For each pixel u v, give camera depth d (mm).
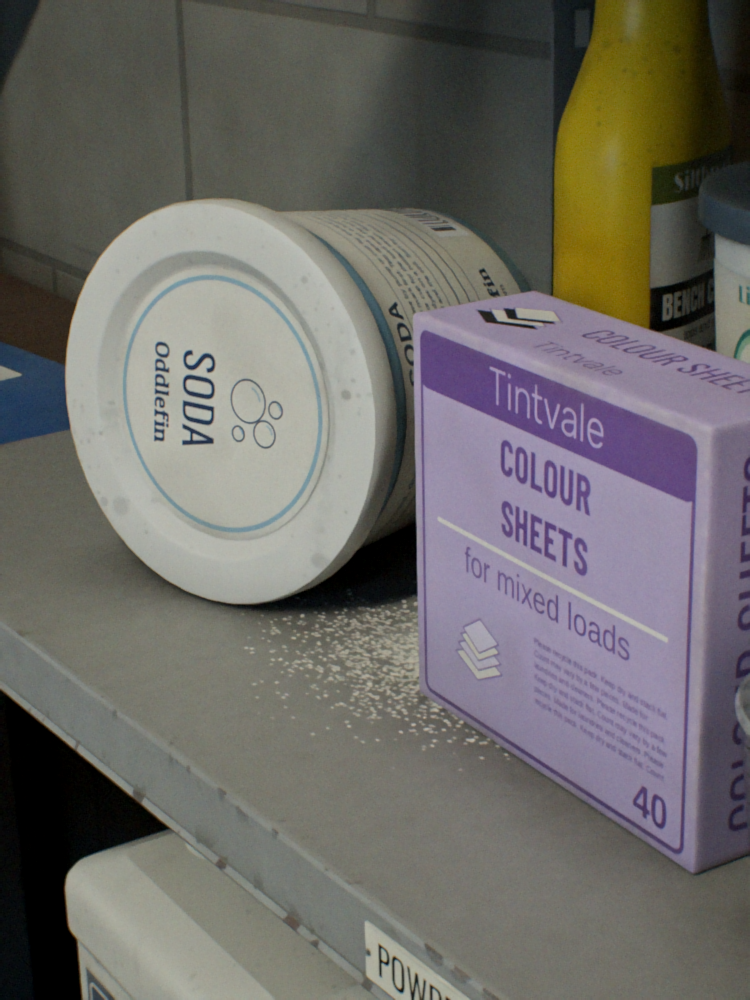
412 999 487
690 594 481
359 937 506
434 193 1128
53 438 845
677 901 493
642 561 495
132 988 806
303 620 660
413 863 513
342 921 511
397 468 645
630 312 810
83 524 749
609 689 518
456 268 687
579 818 533
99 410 686
